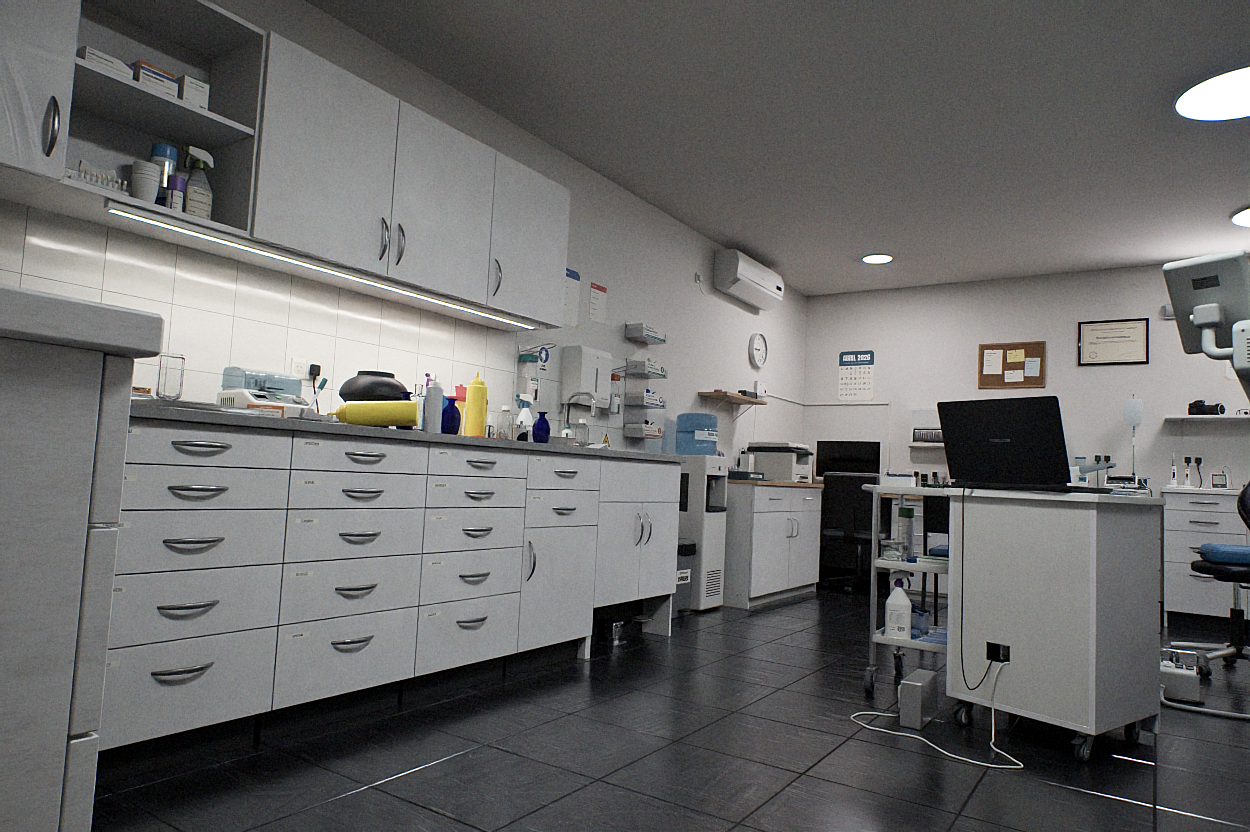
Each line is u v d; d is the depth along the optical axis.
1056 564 2.452
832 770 2.195
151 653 1.903
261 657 2.137
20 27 1.893
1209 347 1.748
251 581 2.113
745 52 3.102
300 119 2.511
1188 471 5.276
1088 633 2.362
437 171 2.990
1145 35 2.862
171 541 1.929
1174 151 3.795
